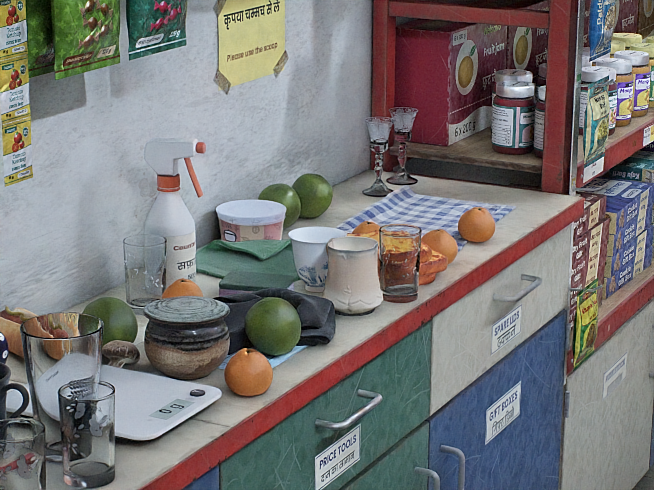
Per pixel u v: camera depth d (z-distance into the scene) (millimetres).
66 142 2273
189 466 1837
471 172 3582
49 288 2284
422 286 2431
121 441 1874
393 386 2340
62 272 2306
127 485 1762
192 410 1917
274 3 2725
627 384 3456
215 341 2036
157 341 2030
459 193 2950
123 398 1950
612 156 3154
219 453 1893
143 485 1763
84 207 2331
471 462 2655
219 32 2583
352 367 2176
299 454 2107
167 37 2264
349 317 2294
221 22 2585
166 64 2467
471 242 2653
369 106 3094
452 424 2560
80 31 2065
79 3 2054
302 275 2390
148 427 1867
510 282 2701
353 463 2255
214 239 2659
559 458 3056
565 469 3160
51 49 2097
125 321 2118
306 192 2743
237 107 2667
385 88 3069
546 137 2944
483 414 2674
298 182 2757
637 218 3486
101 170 2355
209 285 2428
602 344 3275
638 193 3487
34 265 2247
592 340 3024
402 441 2402
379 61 3059
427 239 2519
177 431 1903
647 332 3537
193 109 2550
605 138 2932
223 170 2655
